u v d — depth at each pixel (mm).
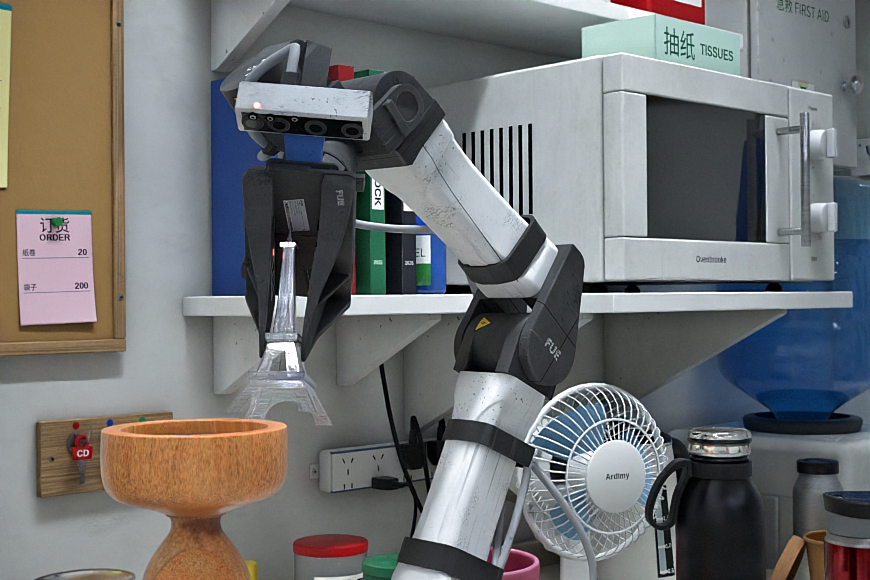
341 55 1625
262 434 633
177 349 1455
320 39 1602
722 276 1539
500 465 1072
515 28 1706
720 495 1018
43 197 1334
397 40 1692
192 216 1470
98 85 1379
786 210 1640
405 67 1701
